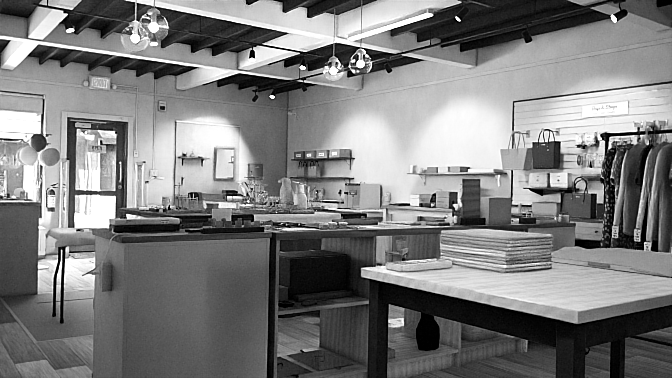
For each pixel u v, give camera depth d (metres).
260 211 4.822
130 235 2.601
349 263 3.541
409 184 8.796
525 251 1.887
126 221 2.755
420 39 7.118
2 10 6.564
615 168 4.027
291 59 8.692
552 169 6.837
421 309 1.697
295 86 10.814
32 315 5.014
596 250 2.510
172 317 2.684
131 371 2.580
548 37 6.929
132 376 2.583
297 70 8.995
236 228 2.887
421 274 1.756
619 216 3.916
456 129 8.063
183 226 3.092
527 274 1.805
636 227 3.790
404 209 7.849
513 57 7.325
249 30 7.186
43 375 3.471
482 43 7.313
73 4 5.512
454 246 2.000
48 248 9.143
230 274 2.850
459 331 3.790
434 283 1.611
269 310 3.035
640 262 2.111
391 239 8.490
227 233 2.848
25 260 5.888
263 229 2.975
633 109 6.087
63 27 7.067
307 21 6.242
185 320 2.721
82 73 9.403
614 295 1.466
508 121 7.369
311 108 10.958
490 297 1.456
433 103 8.423
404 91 8.918
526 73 7.167
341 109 10.202
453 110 8.113
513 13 6.030
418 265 1.831
